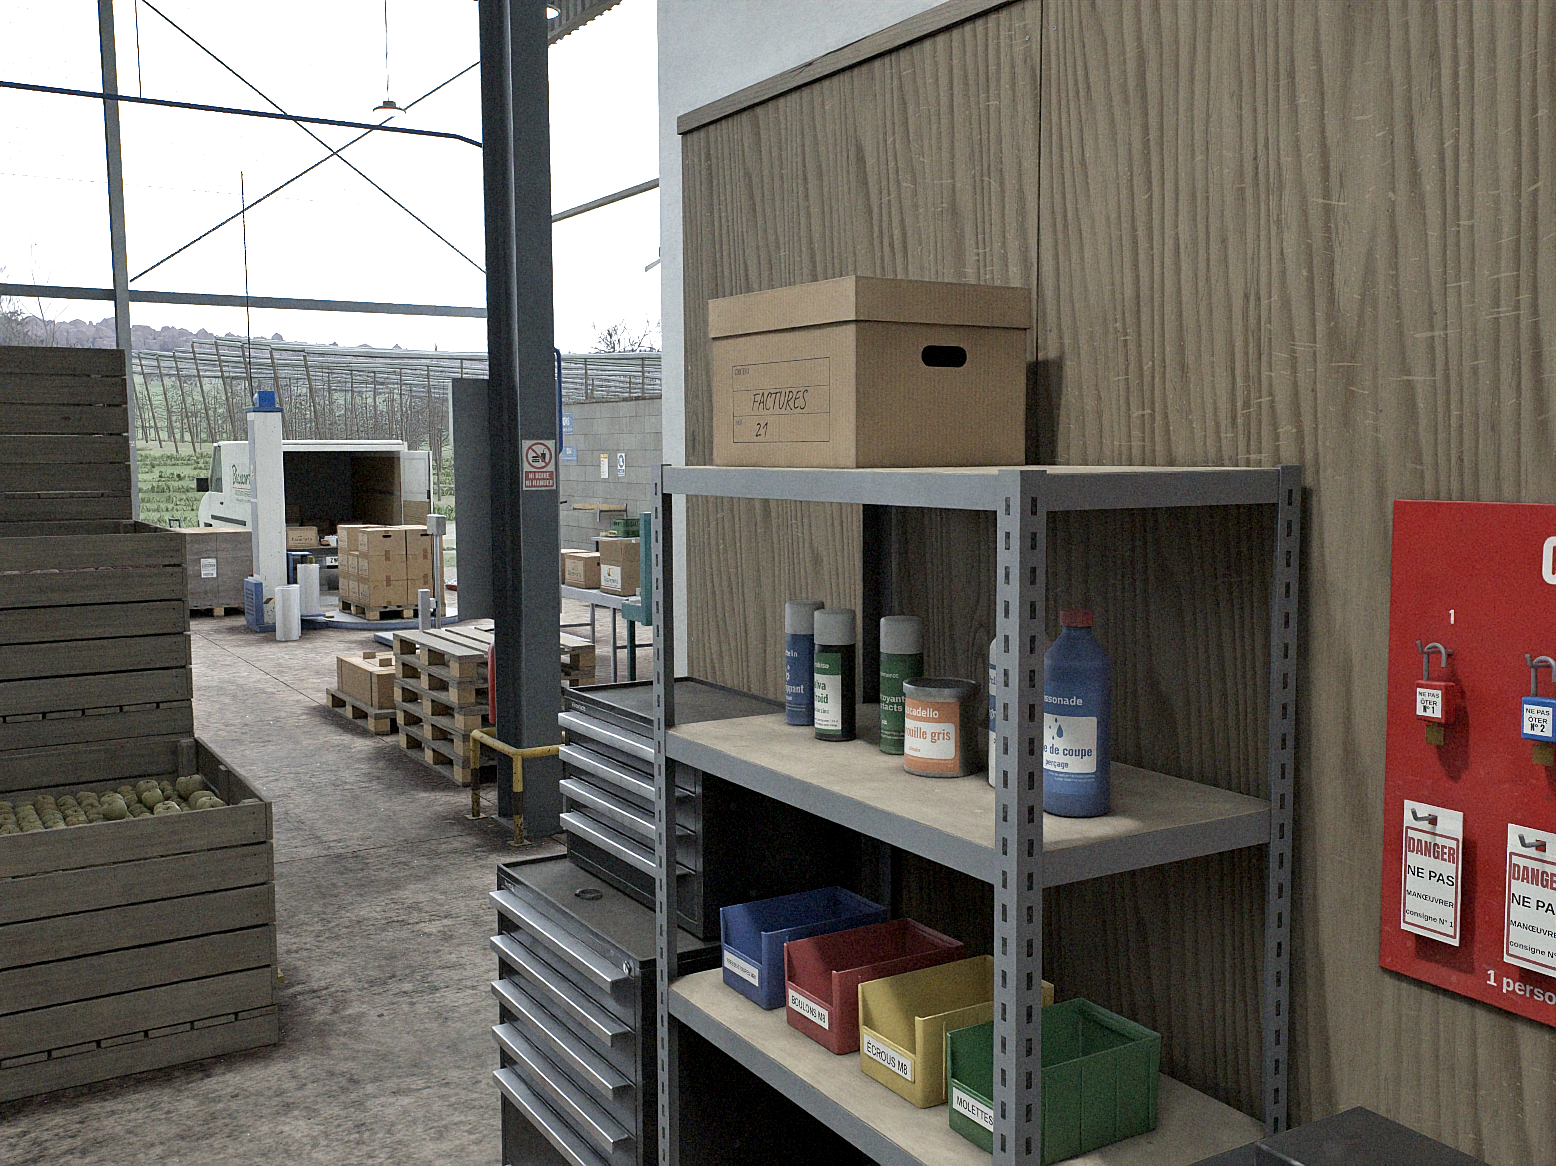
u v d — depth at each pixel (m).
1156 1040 1.878
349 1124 3.999
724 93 3.061
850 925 2.359
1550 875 1.558
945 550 2.465
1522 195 1.580
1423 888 1.687
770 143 2.878
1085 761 1.781
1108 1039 1.964
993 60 2.299
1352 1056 1.821
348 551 15.589
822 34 2.738
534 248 6.709
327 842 6.846
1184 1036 2.059
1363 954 1.799
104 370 6.558
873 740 2.269
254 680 11.658
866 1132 1.914
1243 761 1.941
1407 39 1.687
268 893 4.490
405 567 15.116
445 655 8.895
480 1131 3.949
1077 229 2.157
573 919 2.694
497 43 6.931
